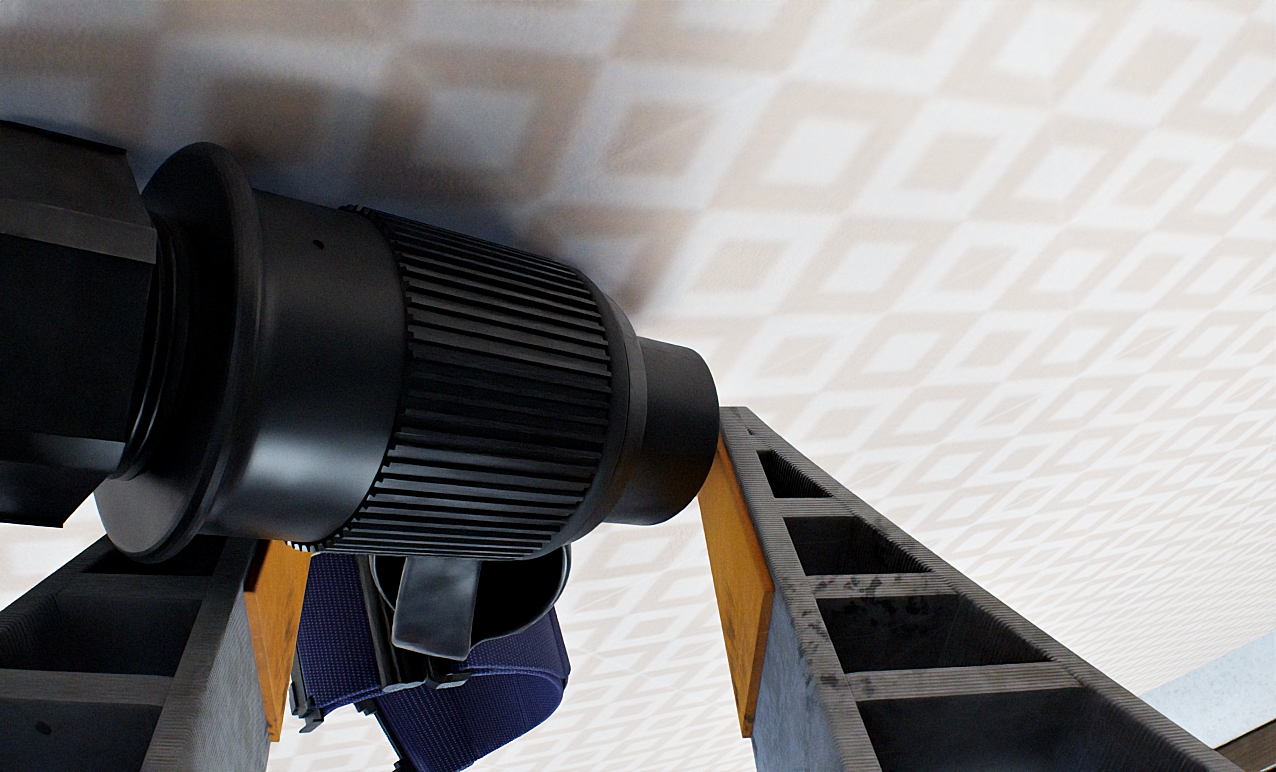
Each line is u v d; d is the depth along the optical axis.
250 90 0.097
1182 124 0.147
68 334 0.076
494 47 0.102
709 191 0.129
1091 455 0.250
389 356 0.093
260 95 0.097
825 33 0.113
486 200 0.119
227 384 0.081
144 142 0.097
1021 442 0.228
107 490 0.097
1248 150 0.159
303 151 0.105
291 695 0.169
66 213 0.076
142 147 0.098
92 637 0.098
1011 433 0.222
